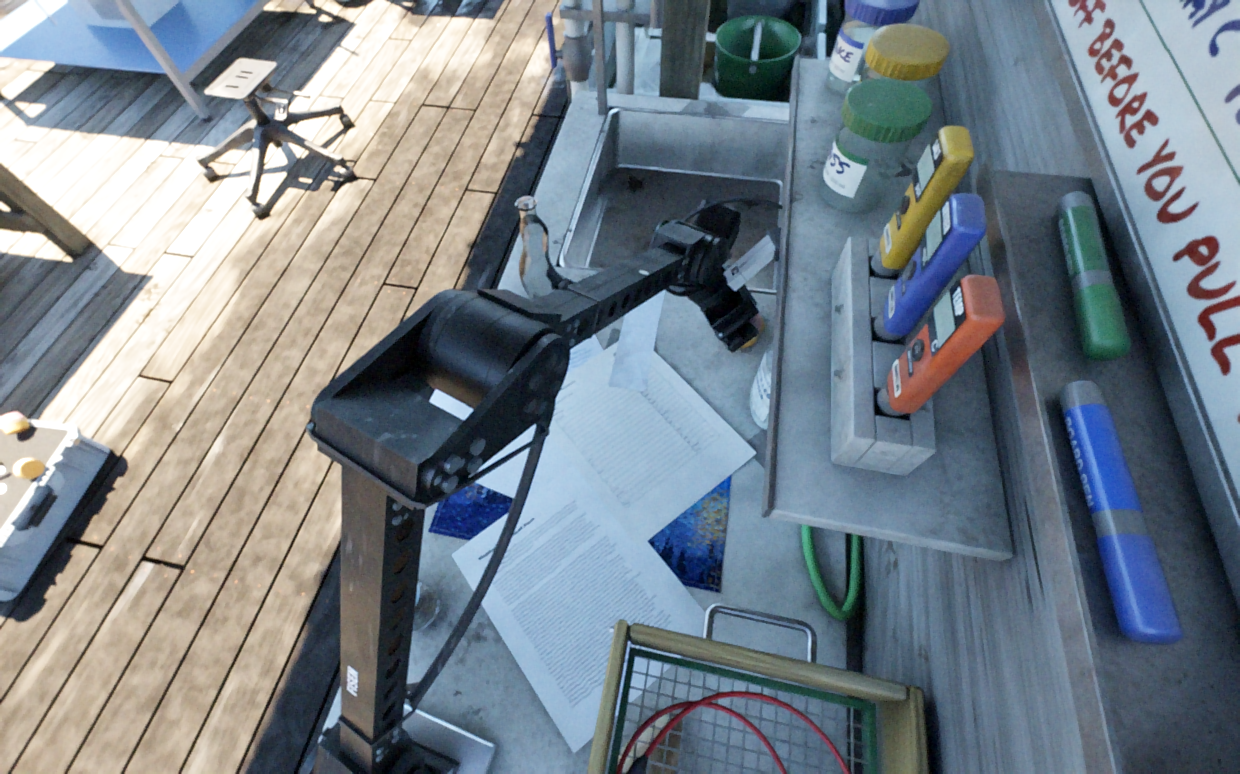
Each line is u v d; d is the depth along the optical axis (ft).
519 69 9.505
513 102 9.022
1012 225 1.184
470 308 1.067
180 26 9.271
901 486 1.426
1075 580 0.794
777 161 4.014
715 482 2.473
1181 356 0.932
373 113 9.045
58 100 9.675
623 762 1.695
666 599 2.234
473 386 1.034
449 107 9.087
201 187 8.284
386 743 1.389
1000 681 1.312
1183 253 0.968
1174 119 1.034
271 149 8.679
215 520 5.596
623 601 2.239
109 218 8.022
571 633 2.187
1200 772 0.697
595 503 2.444
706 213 2.339
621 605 2.232
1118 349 0.958
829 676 1.592
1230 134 0.915
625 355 2.844
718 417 2.620
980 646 1.411
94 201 8.232
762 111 3.837
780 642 2.138
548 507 2.446
